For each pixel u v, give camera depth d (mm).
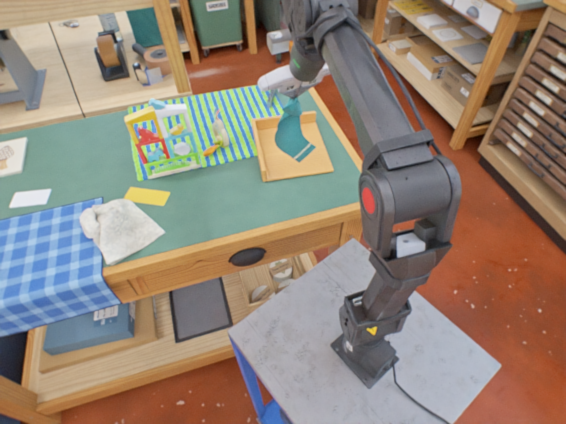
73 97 1251
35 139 1112
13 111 1208
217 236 865
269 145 1052
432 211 366
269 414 1237
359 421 610
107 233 815
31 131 1137
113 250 815
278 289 1524
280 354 682
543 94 1720
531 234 1941
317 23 447
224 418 1429
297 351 685
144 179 989
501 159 2061
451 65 2478
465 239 1931
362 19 3290
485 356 670
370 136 379
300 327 714
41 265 825
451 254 1875
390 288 428
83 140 1103
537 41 1682
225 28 3027
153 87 1277
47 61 1412
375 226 372
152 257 832
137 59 1404
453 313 1676
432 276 1798
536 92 1751
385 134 373
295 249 1021
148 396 1486
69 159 1050
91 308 865
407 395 628
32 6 986
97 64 1388
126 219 868
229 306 1531
